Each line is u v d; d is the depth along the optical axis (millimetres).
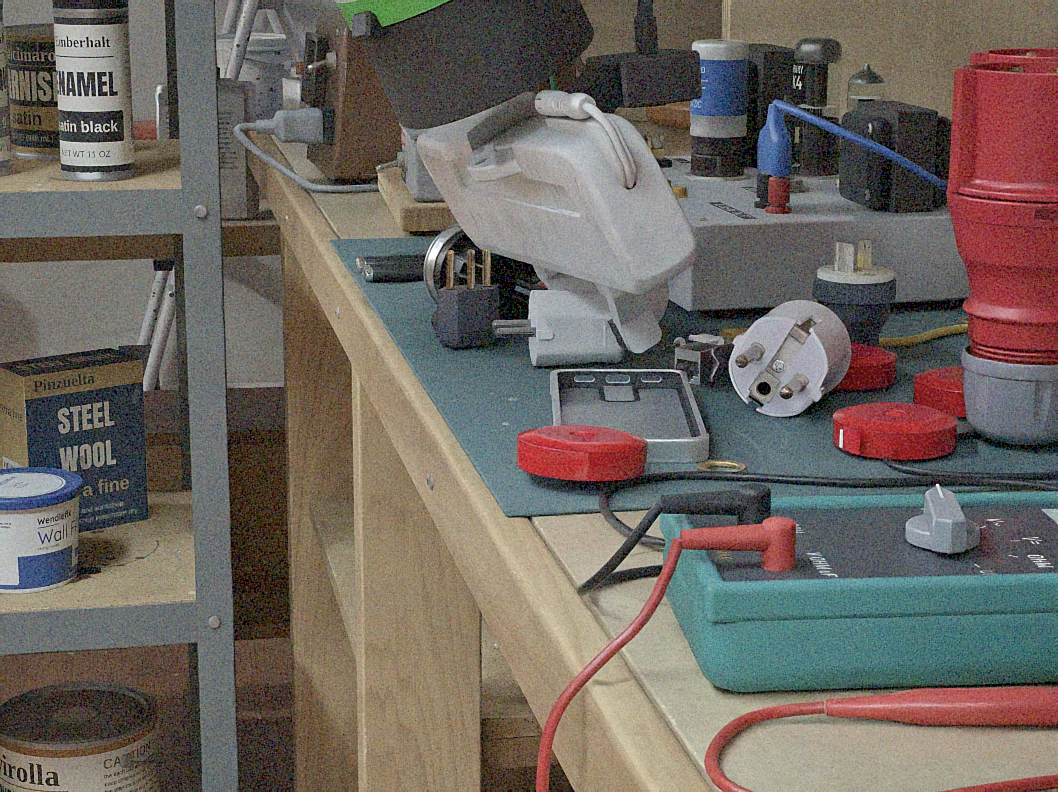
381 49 919
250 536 2487
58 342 4192
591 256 923
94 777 2038
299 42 3725
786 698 590
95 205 1774
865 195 1132
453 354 1024
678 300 1121
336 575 1887
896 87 1468
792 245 1107
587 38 933
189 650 2271
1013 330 829
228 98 2219
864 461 831
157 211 1786
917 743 559
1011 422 838
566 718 627
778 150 1118
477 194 1018
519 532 744
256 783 2676
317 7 4140
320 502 2115
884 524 645
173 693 2978
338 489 2126
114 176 1814
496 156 957
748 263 1103
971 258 831
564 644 634
